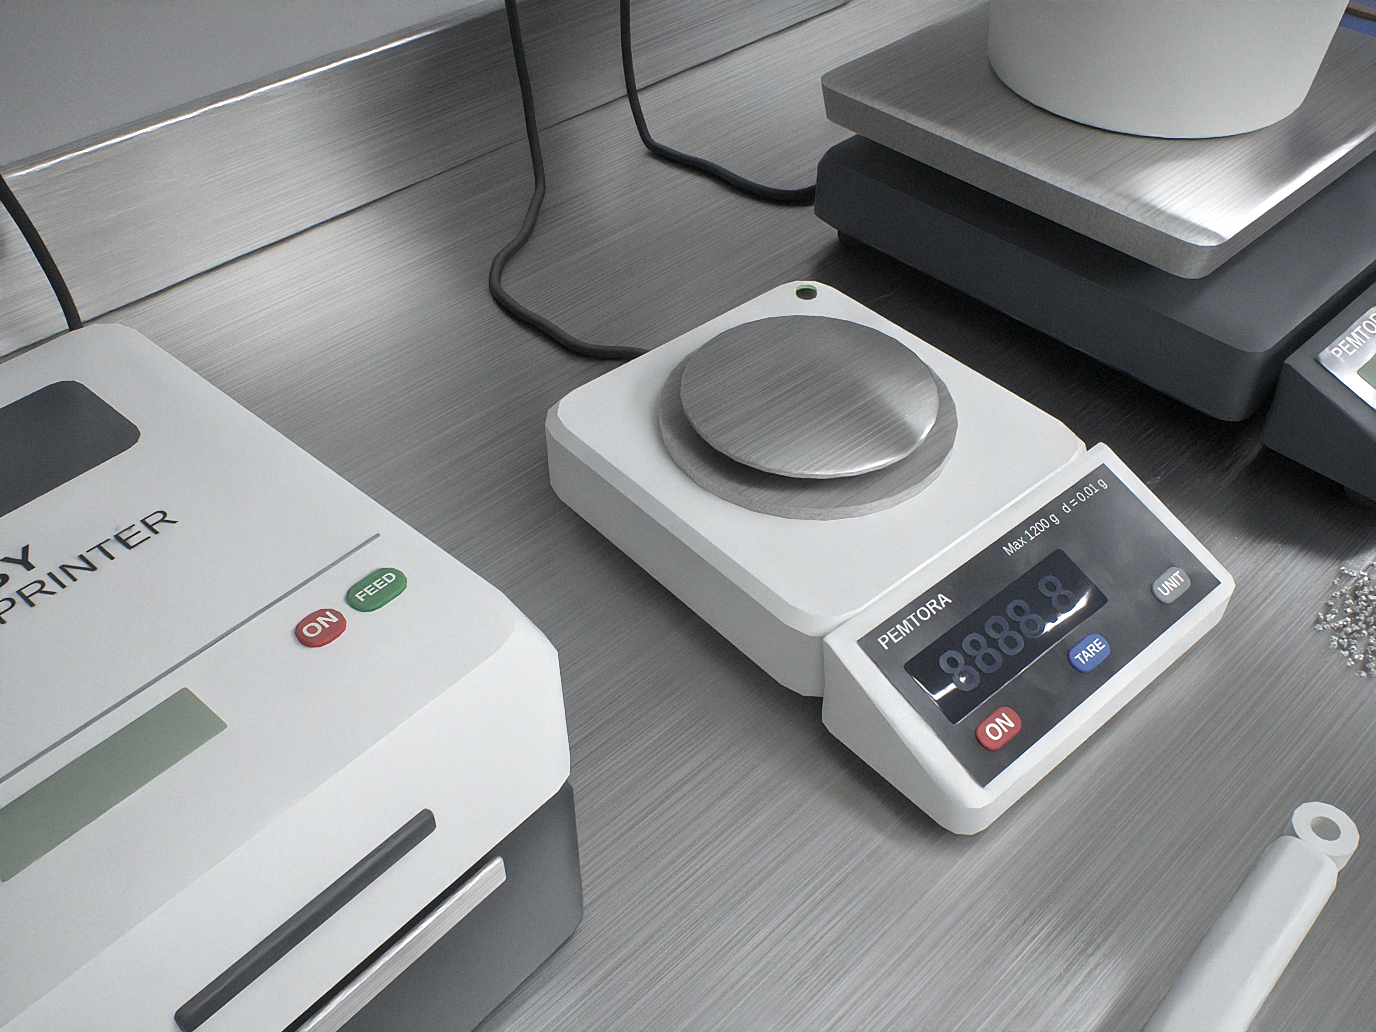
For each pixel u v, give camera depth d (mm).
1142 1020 463
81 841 317
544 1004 465
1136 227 657
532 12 883
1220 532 645
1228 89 686
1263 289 691
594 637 591
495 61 882
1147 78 685
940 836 517
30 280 728
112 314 773
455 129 886
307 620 368
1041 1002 467
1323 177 706
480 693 364
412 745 350
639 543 598
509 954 441
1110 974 475
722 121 958
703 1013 463
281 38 783
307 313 775
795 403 596
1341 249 721
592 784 533
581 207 867
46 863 312
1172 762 544
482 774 373
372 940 369
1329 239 728
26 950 297
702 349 626
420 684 356
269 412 707
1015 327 771
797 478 577
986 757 506
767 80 1009
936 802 506
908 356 623
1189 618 566
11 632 365
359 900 354
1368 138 724
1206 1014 396
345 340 756
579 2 908
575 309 781
